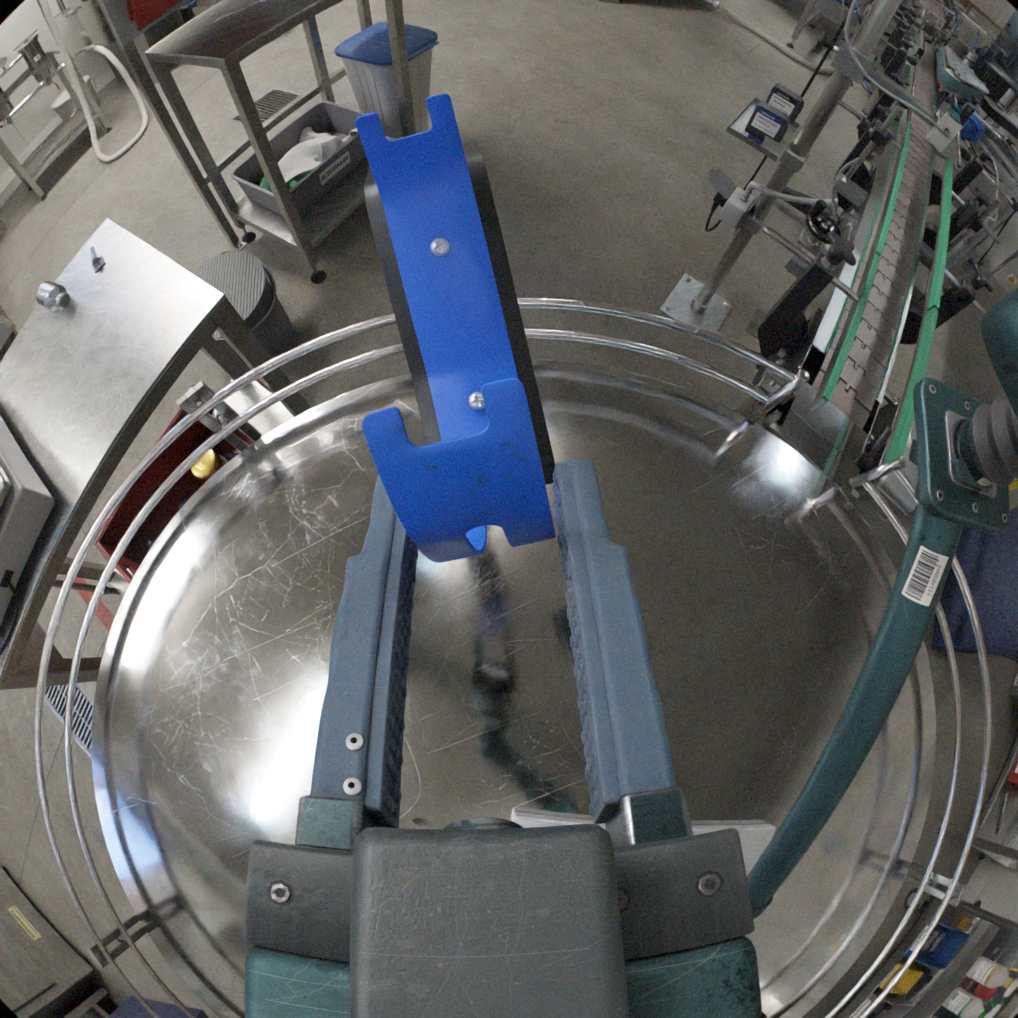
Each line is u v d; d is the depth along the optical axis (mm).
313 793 88
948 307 555
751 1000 50
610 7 1890
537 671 477
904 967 333
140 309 525
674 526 507
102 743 432
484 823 60
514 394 113
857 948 418
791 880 442
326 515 493
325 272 1466
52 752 1145
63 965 798
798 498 520
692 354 1477
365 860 54
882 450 567
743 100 1764
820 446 532
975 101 645
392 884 52
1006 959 625
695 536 507
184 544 480
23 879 997
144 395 506
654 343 1477
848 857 447
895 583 209
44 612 1231
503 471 123
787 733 474
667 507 510
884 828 454
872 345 564
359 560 130
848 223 654
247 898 64
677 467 518
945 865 1200
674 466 518
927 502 169
